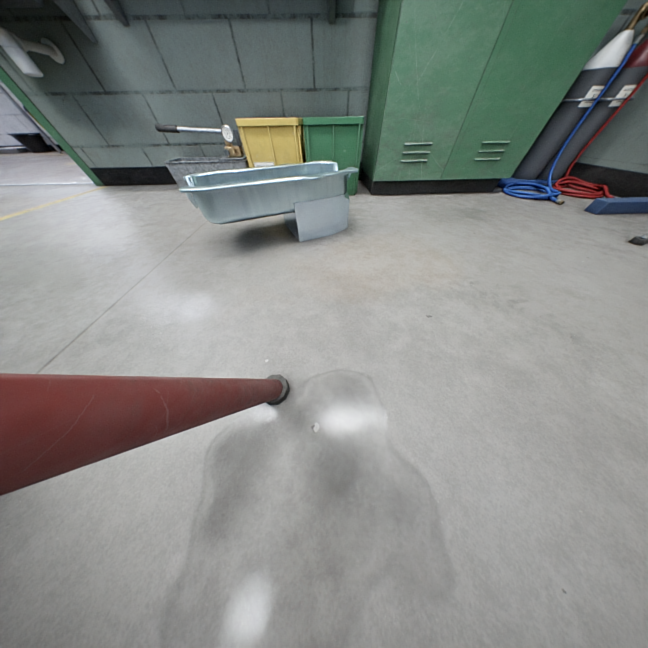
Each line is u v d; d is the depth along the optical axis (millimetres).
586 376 290
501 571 167
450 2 546
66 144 1051
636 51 744
